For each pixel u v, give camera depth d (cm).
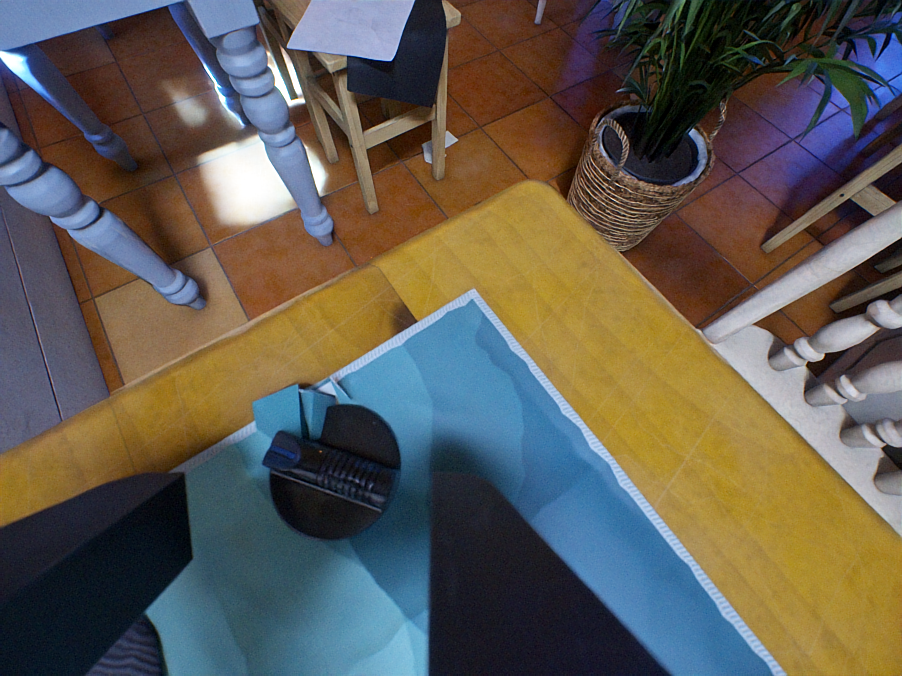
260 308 97.8
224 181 113.6
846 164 129.0
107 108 123.2
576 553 12.0
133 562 7.5
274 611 11.0
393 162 119.8
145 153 116.5
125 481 8.5
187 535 9.1
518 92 135.7
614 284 16.1
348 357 14.3
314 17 73.3
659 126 86.8
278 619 10.9
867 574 12.2
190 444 12.8
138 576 7.6
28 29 43.3
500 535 6.9
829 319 104.4
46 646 5.8
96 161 114.3
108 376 89.1
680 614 11.5
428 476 12.7
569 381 14.3
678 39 71.1
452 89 134.7
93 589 6.6
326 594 11.2
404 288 15.5
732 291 106.6
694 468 13.2
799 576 12.1
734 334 50.4
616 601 11.5
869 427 42.9
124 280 99.1
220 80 107.6
